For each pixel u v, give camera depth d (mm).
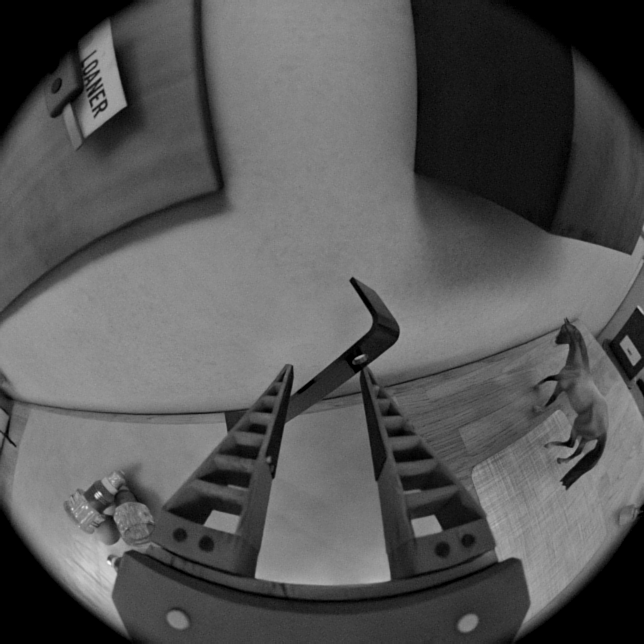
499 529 138
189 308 169
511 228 159
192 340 195
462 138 68
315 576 139
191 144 76
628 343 377
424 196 134
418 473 68
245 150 99
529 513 136
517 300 242
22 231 51
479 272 194
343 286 182
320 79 74
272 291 173
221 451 72
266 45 53
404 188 129
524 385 284
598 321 529
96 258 113
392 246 162
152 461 232
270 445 78
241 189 115
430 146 93
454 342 279
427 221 149
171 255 133
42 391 214
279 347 222
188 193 94
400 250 165
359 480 227
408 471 67
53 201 57
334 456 253
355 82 77
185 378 236
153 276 140
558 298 269
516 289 225
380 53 61
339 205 134
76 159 50
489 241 168
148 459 233
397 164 117
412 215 145
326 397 320
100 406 269
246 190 116
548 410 238
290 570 144
